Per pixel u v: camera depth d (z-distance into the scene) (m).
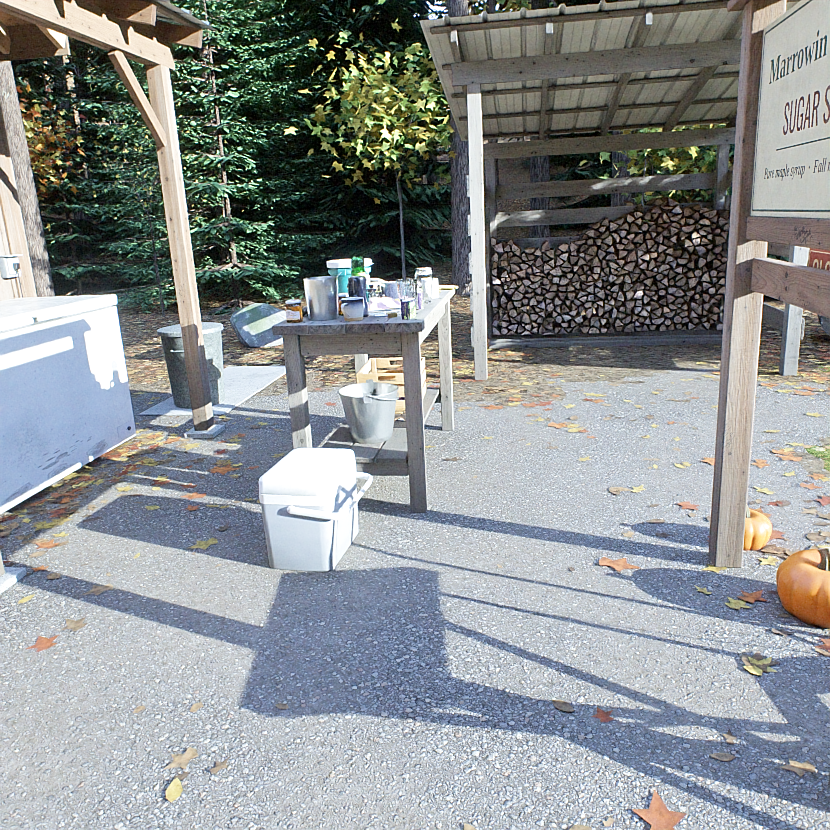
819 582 2.019
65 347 3.525
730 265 2.194
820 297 1.646
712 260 6.473
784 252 5.131
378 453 3.044
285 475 2.503
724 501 2.347
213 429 4.232
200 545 2.776
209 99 9.384
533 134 6.884
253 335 7.064
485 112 6.223
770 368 5.149
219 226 9.786
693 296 6.542
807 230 1.657
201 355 4.122
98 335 3.798
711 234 6.387
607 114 6.215
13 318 3.165
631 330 6.658
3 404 3.106
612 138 6.640
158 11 3.465
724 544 2.386
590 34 4.614
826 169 1.569
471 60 5.010
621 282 6.775
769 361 5.366
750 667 1.886
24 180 9.258
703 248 6.382
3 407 3.105
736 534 2.371
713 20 4.450
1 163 4.057
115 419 3.948
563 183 6.867
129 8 3.269
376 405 3.058
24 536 2.937
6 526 3.045
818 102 1.609
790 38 1.776
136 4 3.260
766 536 2.502
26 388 3.249
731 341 2.210
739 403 2.256
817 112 1.615
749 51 1.998
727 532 2.374
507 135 6.898
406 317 2.789
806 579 2.041
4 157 4.081
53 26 2.921
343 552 2.637
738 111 2.099
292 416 2.942
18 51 4.248
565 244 6.590
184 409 4.800
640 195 9.246
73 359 3.587
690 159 8.988
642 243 6.522
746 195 2.095
